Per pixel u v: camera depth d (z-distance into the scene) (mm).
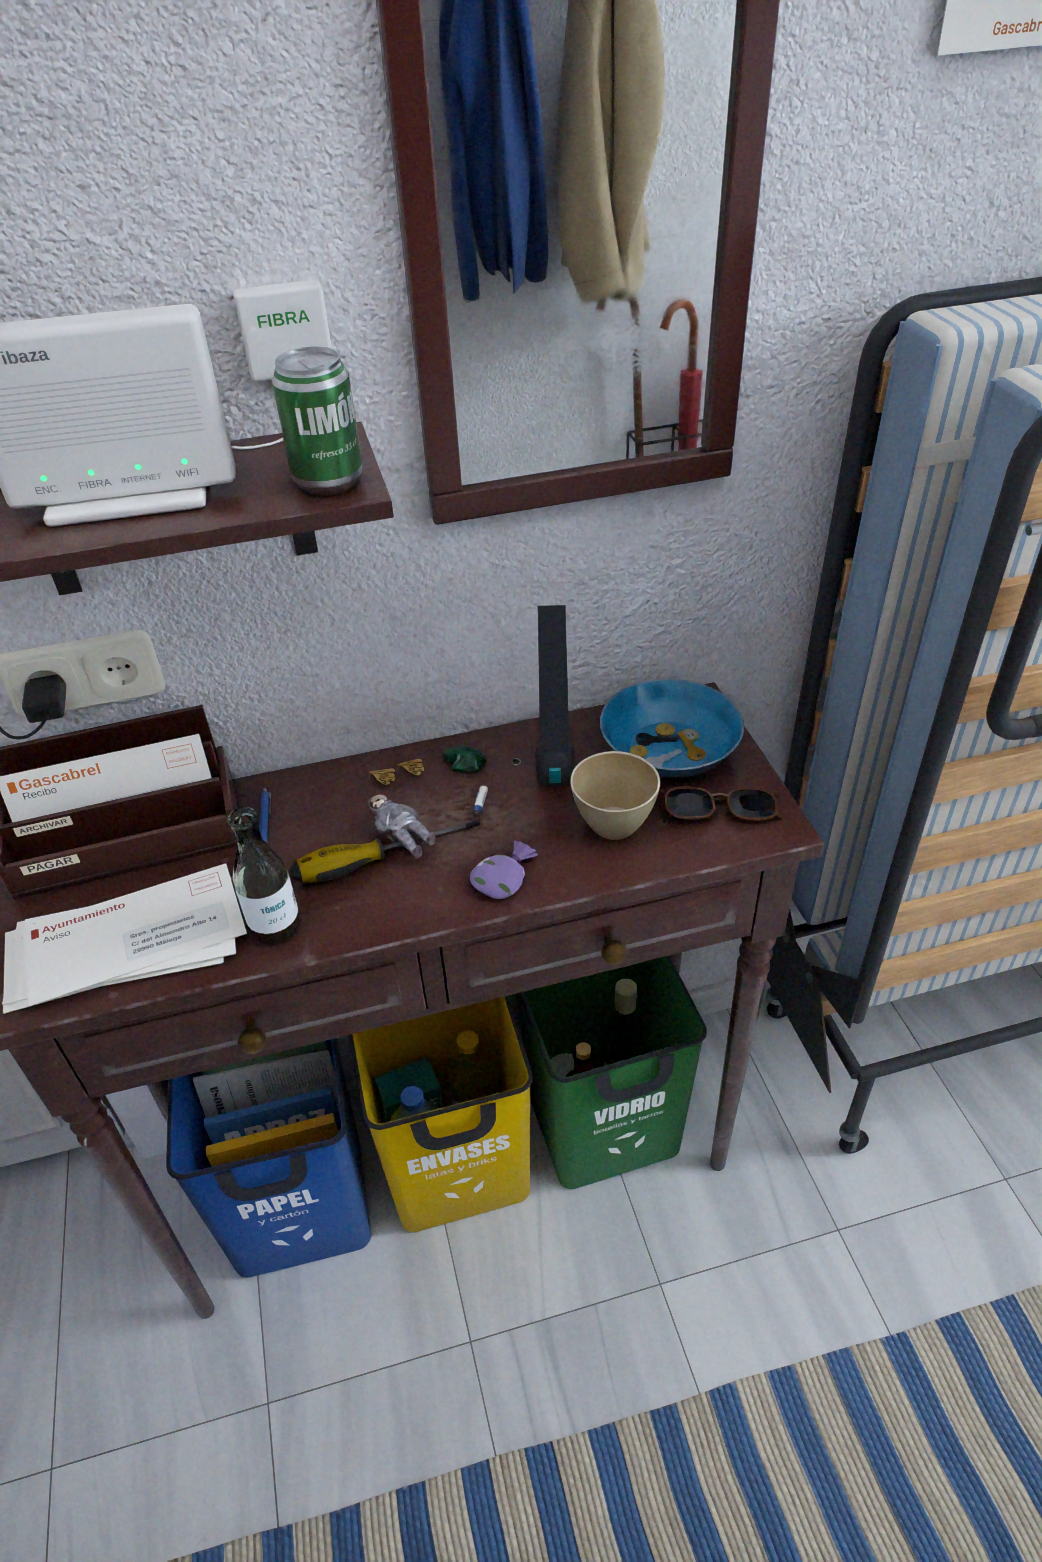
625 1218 1687
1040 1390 1477
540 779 1271
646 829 1212
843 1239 1649
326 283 977
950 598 1087
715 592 1336
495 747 1329
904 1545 1352
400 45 854
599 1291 1605
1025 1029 1626
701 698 1337
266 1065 1591
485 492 1135
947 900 1345
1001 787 1218
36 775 1158
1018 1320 1542
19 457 893
